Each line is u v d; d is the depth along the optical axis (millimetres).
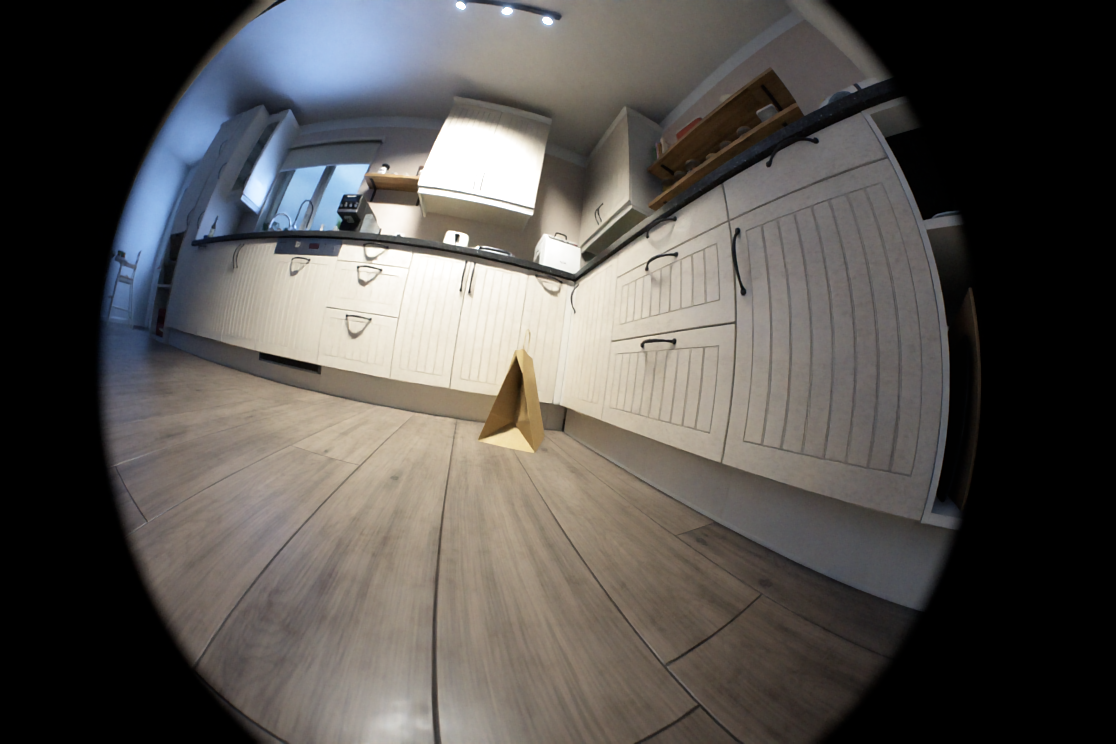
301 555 199
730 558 347
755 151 361
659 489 749
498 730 86
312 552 217
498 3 641
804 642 89
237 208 1033
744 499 451
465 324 1382
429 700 101
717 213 542
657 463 787
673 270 730
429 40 889
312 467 433
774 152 302
